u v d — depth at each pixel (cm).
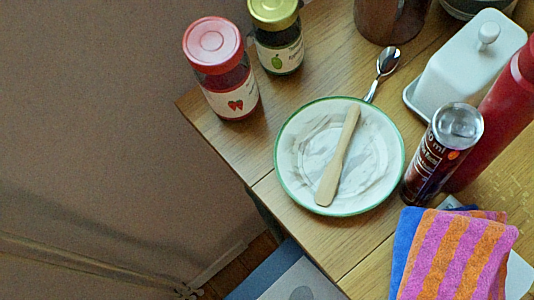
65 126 40.6
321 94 38.1
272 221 74.5
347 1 40.4
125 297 83.4
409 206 32.2
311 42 39.4
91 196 51.6
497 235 26.6
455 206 35.6
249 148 37.0
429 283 28.2
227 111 34.8
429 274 28.1
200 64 29.0
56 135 40.7
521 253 34.7
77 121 41.1
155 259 79.2
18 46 31.7
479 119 24.2
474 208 34.2
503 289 30.9
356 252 34.8
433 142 24.6
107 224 58.8
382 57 38.3
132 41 38.3
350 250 34.8
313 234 35.2
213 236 90.8
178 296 98.6
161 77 44.2
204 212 78.0
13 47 31.5
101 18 34.5
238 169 36.5
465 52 31.7
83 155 45.2
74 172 46.3
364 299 33.9
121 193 55.4
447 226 27.6
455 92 31.8
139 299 89.5
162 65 43.0
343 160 36.0
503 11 40.0
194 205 72.9
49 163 42.8
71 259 59.4
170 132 52.5
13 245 48.7
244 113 35.7
